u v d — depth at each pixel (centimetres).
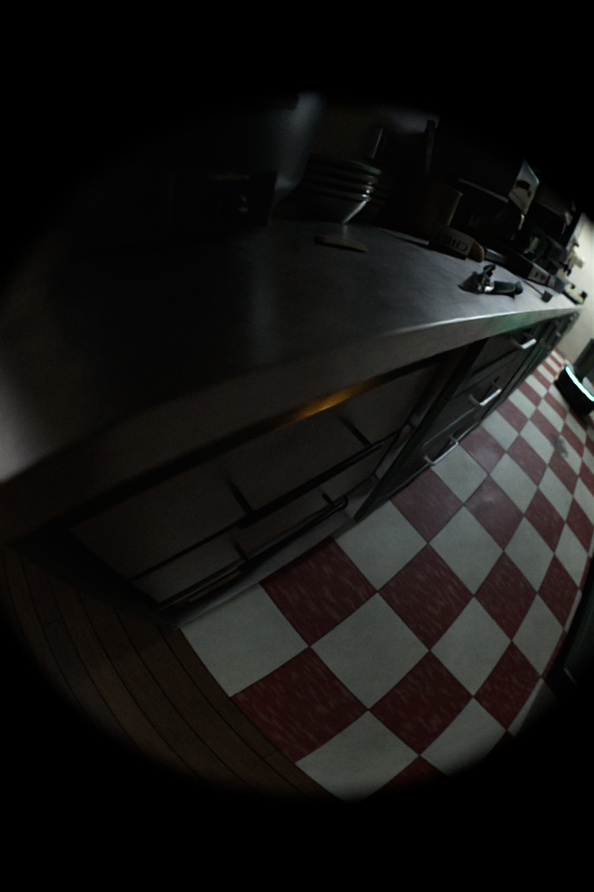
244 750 55.3
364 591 96.8
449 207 50.5
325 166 33.1
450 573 106.3
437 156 57.0
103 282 17.1
